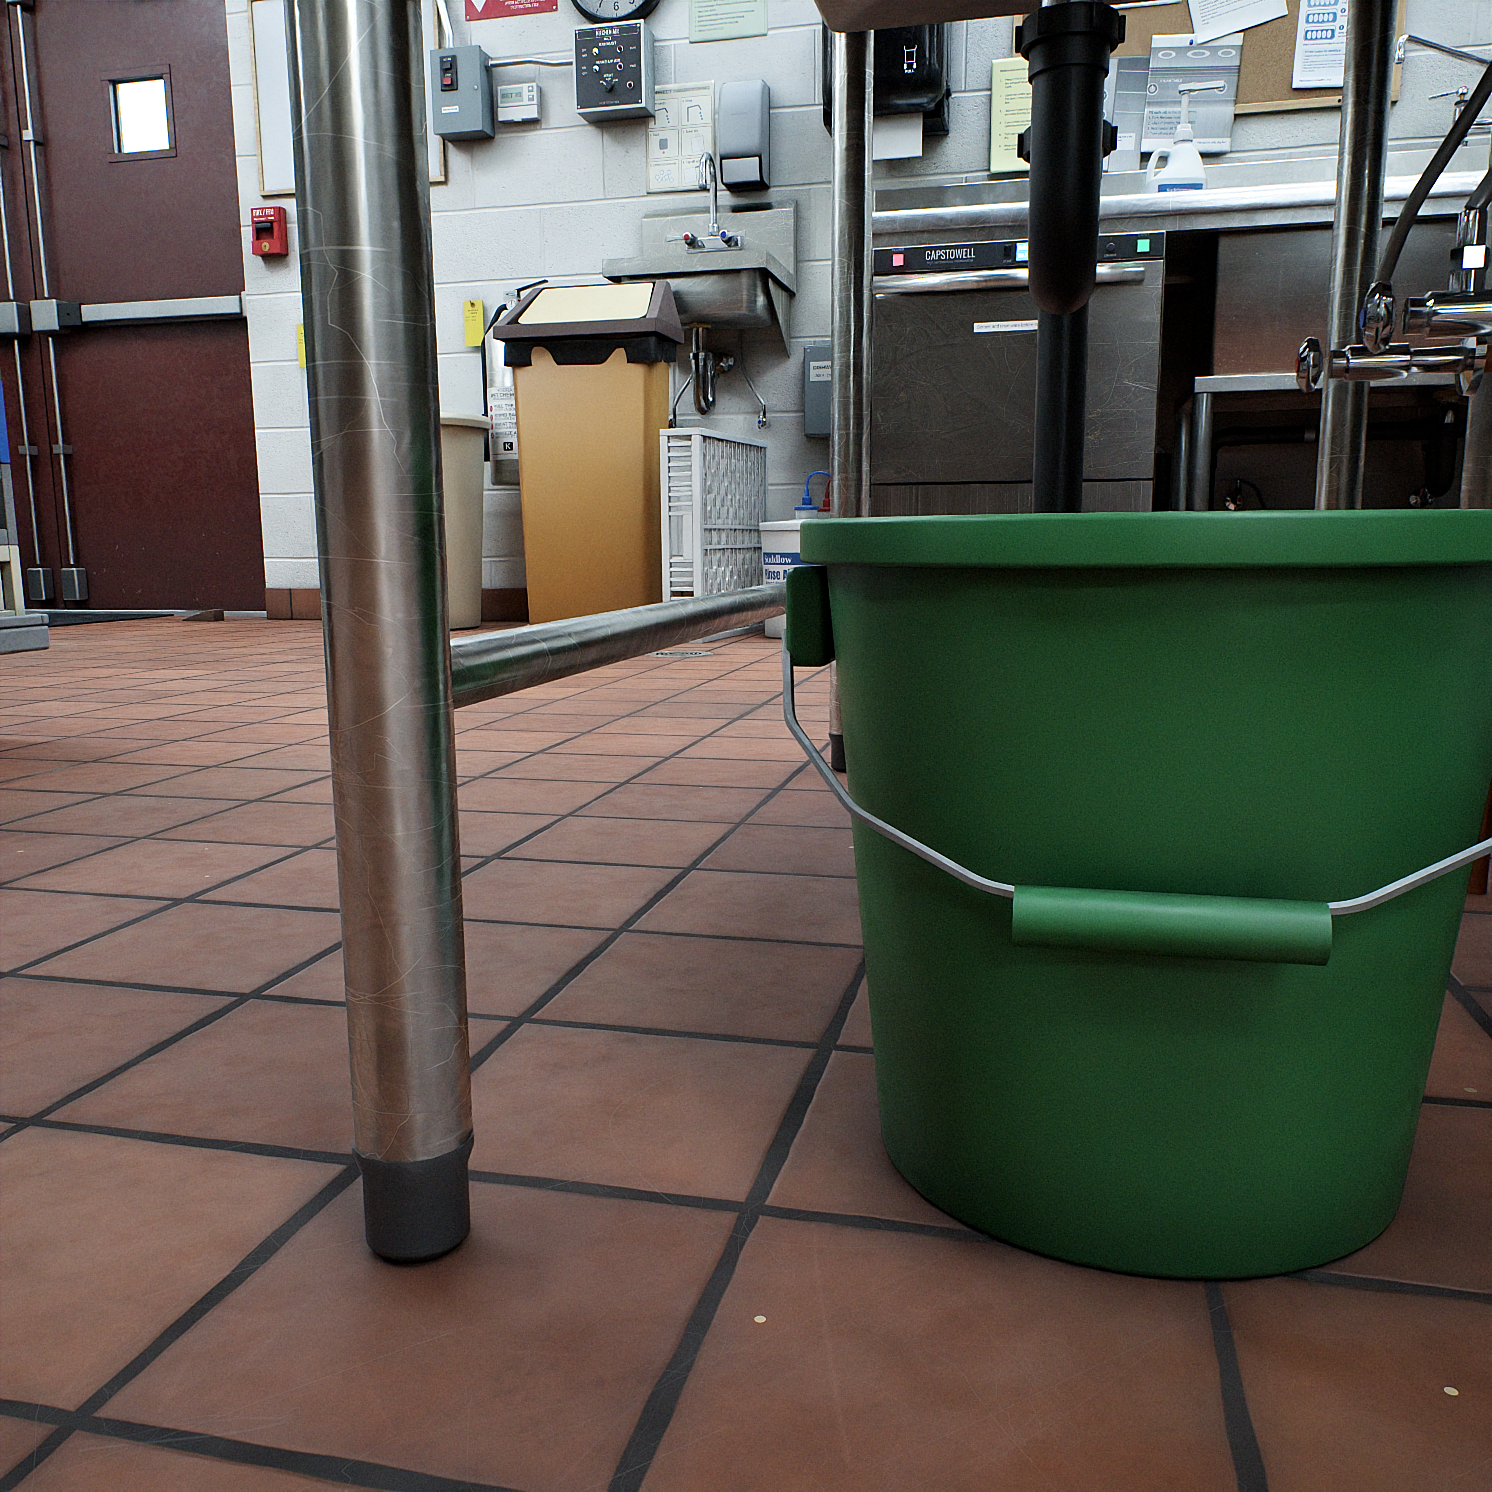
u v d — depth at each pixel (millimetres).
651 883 942
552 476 3210
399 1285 437
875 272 2770
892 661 440
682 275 3277
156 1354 401
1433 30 3109
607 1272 444
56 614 4407
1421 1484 342
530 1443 360
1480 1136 538
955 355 2747
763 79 3501
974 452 2770
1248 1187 424
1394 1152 450
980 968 437
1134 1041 415
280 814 1190
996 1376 387
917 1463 351
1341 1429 363
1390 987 419
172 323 4296
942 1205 479
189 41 4115
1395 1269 442
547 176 3688
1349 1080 422
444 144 3742
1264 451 3353
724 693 2080
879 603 441
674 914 864
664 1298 428
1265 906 380
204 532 4397
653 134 3596
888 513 2836
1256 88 3211
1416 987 428
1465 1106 566
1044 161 784
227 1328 414
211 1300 429
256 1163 524
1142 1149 424
